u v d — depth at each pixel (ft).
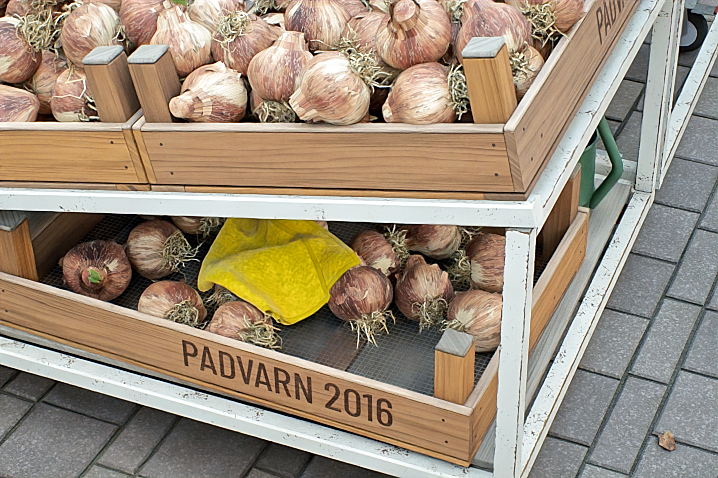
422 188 5.705
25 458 7.311
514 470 6.303
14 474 7.223
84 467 7.264
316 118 5.723
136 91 6.066
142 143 6.141
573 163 6.048
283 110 5.904
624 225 7.959
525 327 5.868
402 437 6.525
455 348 6.183
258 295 6.919
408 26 5.534
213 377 6.839
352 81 5.615
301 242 7.175
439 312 7.053
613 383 7.690
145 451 7.345
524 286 5.736
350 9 6.175
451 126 5.519
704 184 9.146
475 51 5.347
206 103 5.998
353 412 6.570
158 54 5.974
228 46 6.065
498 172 5.527
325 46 5.979
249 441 7.384
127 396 7.017
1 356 7.221
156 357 6.932
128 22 6.337
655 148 8.020
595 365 7.802
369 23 5.847
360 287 6.903
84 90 6.520
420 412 6.394
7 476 7.221
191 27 6.143
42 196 6.497
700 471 7.167
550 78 5.744
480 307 6.863
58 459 7.302
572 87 5.988
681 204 8.979
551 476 7.156
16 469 7.251
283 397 6.711
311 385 6.590
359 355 7.069
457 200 5.668
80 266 7.181
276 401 6.745
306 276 7.074
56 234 7.553
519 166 5.476
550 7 5.862
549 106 5.746
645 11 6.990
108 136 6.194
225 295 7.098
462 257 7.276
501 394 6.090
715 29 9.703
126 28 6.364
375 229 7.462
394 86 5.640
